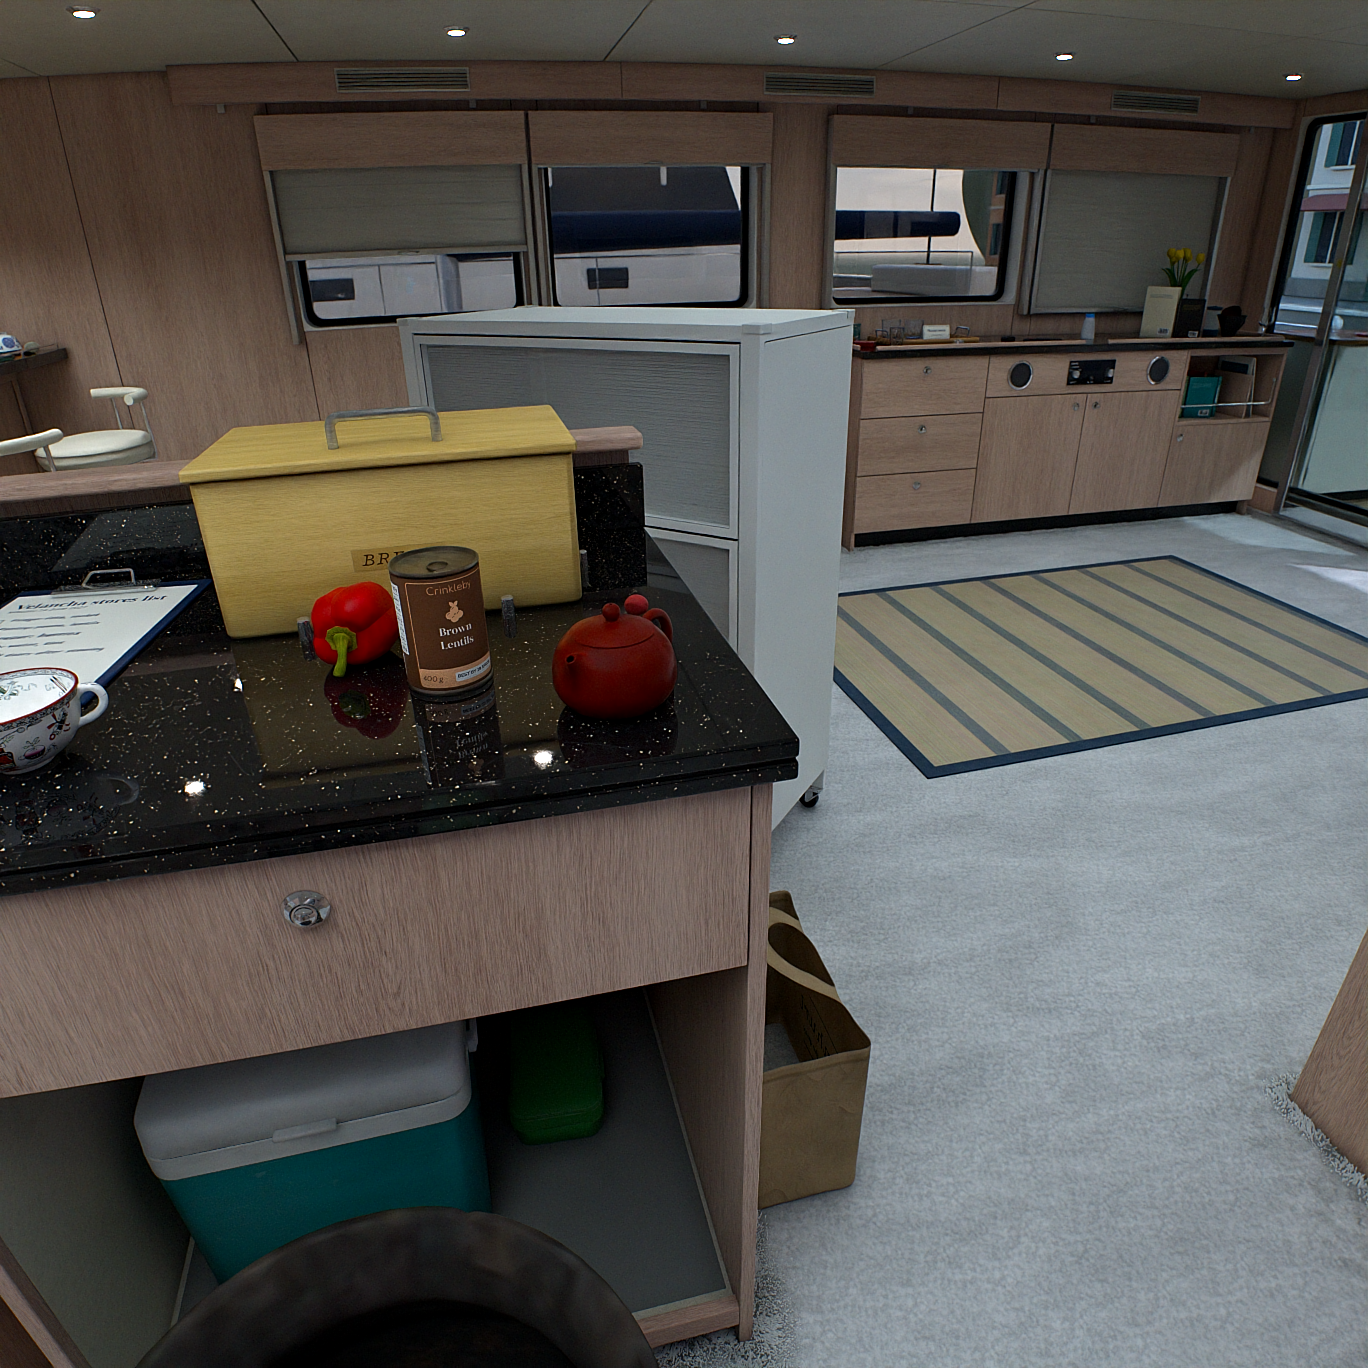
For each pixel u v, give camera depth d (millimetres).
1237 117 3833
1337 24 2541
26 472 3269
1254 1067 1418
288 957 658
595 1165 1233
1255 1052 1445
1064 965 1647
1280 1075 1397
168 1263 1056
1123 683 2690
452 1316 836
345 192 3250
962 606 3289
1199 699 2585
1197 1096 1374
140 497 1029
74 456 2726
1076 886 1851
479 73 3111
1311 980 1584
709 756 653
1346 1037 1241
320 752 661
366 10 2396
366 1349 828
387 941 674
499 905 684
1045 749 2349
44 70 2796
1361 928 1700
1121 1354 1041
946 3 2466
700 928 745
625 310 1768
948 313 4034
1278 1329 1053
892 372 3574
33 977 614
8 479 985
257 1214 1009
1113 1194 1233
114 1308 908
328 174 3213
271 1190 997
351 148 3155
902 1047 1488
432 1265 730
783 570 1606
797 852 1983
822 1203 1240
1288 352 4352
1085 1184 1249
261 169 3165
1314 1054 1300
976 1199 1237
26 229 3058
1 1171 757
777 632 1644
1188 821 2047
